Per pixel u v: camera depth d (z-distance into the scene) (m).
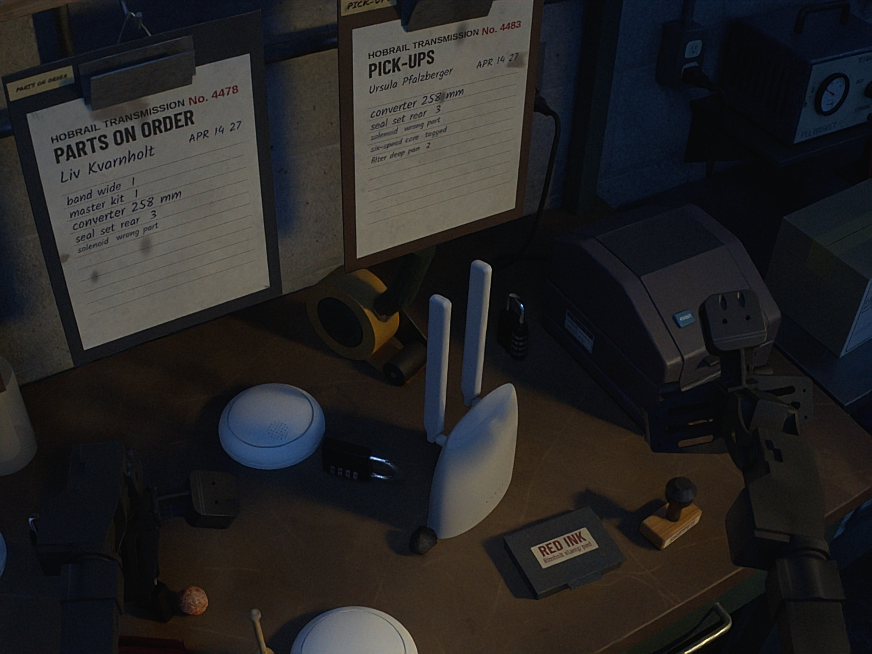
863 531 2.004
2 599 1.004
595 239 1.221
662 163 1.676
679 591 1.047
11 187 1.085
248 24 0.810
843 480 1.166
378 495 1.138
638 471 1.175
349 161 0.959
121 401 1.235
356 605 1.026
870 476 1.171
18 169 1.077
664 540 1.071
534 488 1.152
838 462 1.189
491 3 0.915
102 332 0.926
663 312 1.156
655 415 0.817
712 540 1.099
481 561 1.074
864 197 1.447
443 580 1.054
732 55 1.527
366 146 0.957
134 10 1.035
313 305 1.286
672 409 0.832
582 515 1.102
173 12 1.062
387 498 1.136
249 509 1.116
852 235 1.368
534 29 0.973
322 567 1.061
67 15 0.967
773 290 1.466
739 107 1.556
